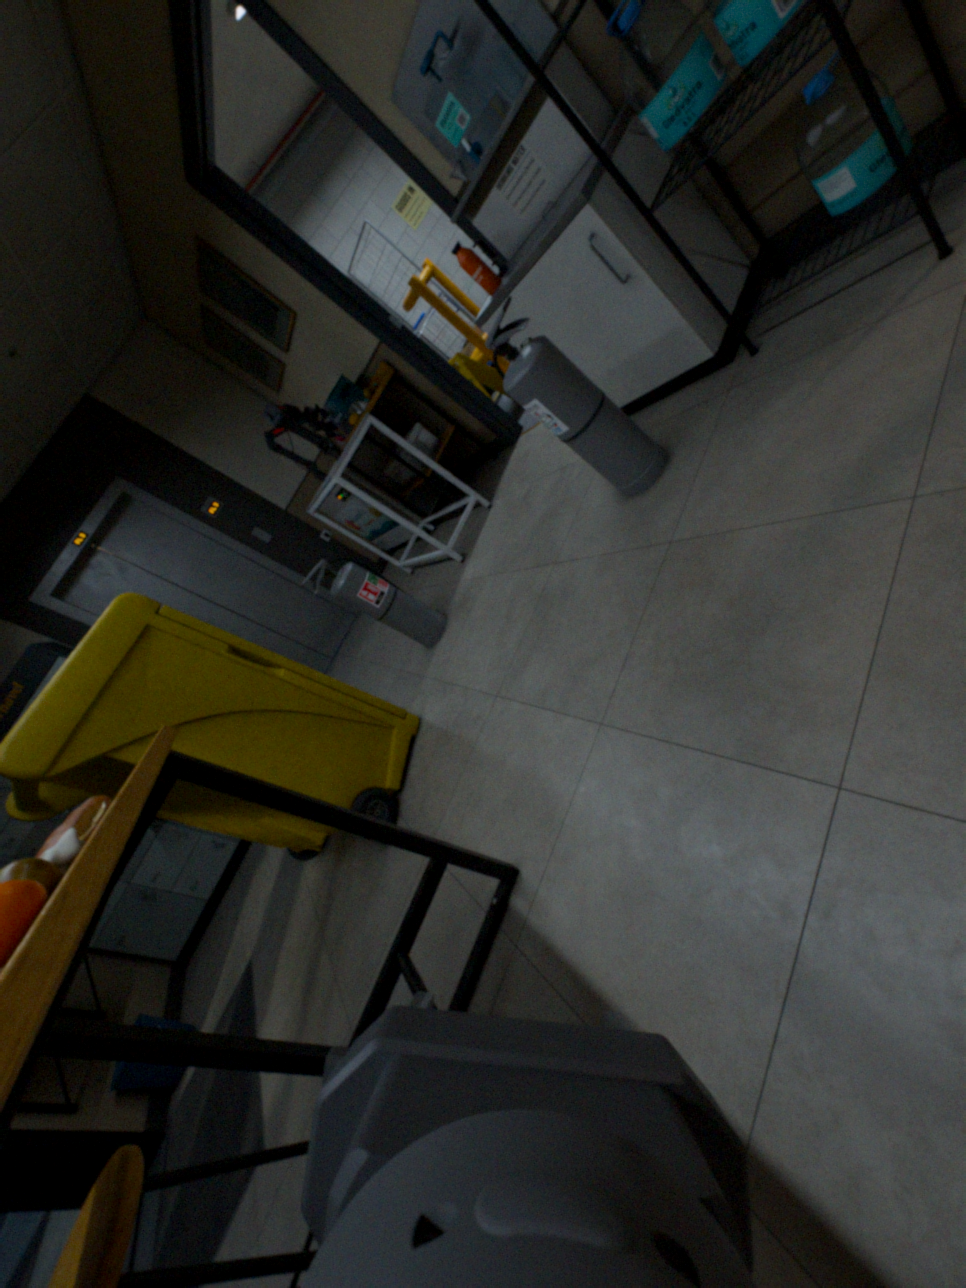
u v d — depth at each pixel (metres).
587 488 2.100
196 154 2.254
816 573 1.046
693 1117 0.132
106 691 1.617
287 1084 1.747
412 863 1.785
